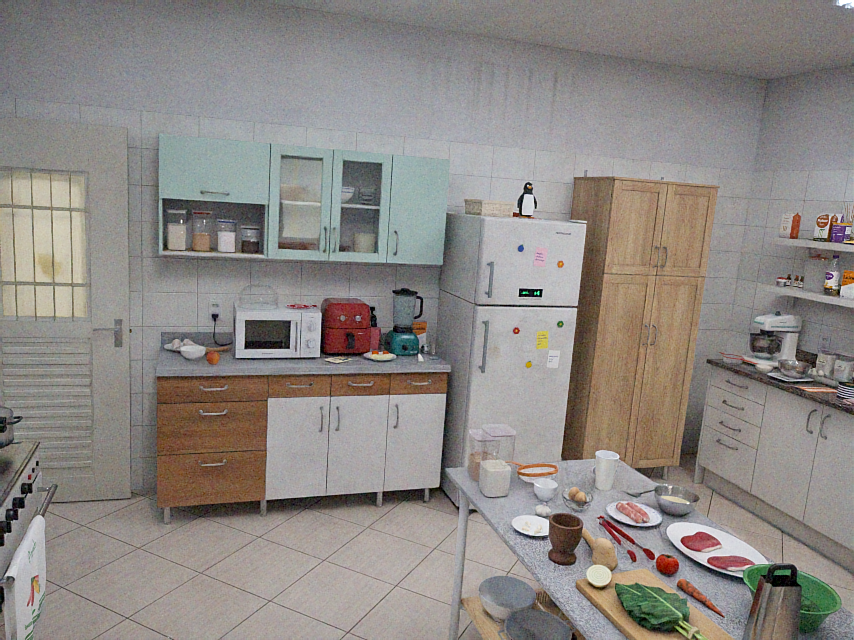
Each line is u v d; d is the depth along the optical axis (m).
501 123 4.367
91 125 3.531
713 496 4.581
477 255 3.805
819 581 1.899
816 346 4.519
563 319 3.978
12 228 3.524
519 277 3.837
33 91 3.538
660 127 4.734
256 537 3.630
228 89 3.827
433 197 3.986
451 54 4.181
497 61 4.280
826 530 3.775
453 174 4.331
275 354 3.763
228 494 3.707
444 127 4.255
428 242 4.029
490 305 3.859
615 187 4.168
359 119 4.084
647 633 1.712
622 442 4.564
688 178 4.883
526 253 3.822
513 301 3.855
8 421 2.287
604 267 4.258
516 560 3.581
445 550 3.632
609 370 4.421
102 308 3.714
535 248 3.834
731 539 2.240
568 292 3.954
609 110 4.587
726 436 4.493
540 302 3.910
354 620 2.983
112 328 3.693
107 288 3.702
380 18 3.977
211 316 4.025
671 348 4.542
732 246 5.119
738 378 4.398
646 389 4.532
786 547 3.933
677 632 1.725
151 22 3.645
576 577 1.991
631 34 3.942
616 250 4.265
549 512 2.359
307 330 3.793
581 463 2.884
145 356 3.961
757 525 4.191
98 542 3.471
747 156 5.007
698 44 4.063
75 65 3.574
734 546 2.210
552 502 2.484
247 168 3.634
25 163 3.482
